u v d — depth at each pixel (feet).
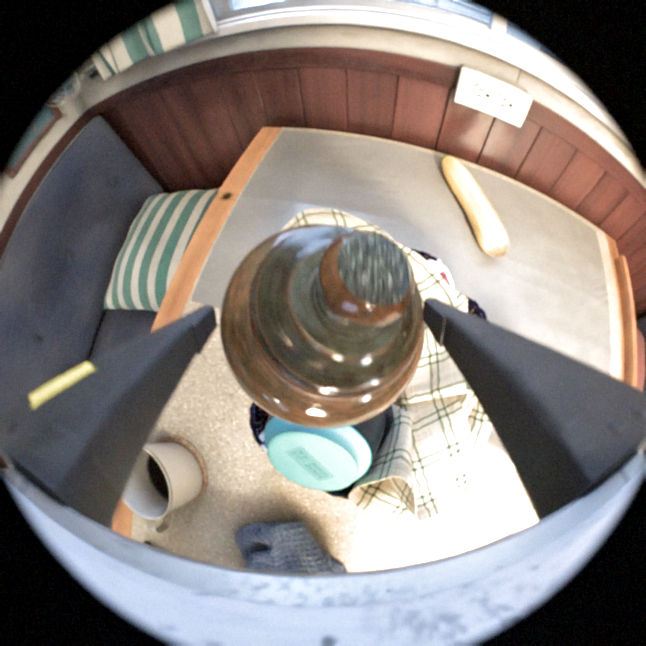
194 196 2.034
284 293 0.276
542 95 0.695
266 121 1.561
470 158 1.379
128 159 1.876
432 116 1.201
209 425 1.042
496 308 1.083
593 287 1.068
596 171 0.871
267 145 1.468
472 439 0.725
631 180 0.668
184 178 2.363
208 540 0.891
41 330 1.463
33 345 1.387
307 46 0.933
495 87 0.771
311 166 1.374
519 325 1.054
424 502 0.684
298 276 0.279
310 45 0.924
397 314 0.228
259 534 0.801
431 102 1.109
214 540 0.892
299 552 0.796
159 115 1.518
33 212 1.109
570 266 1.114
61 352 1.690
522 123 0.948
